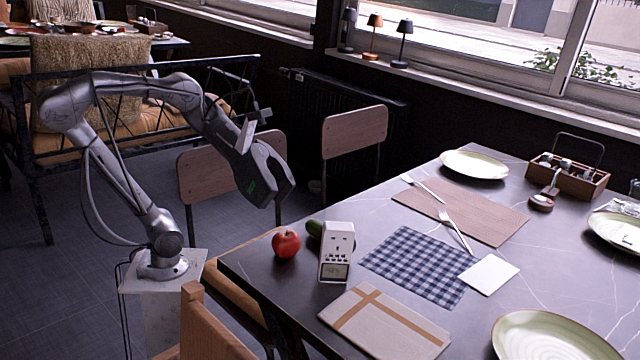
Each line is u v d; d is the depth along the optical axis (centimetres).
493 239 111.9
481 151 168.3
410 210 121.7
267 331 116.3
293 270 93.4
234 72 327.3
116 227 228.2
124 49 200.0
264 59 300.5
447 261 101.8
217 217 246.3
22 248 205.9
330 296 87.4
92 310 176.5
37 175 202.8
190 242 133.3
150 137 238.8
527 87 194.7
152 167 292.1
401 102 226.0
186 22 353.4
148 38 208.8
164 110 244.9
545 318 85.2
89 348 160.3
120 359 157.5
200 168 127.0
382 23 231.3
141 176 279.5
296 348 93.0
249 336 172.8
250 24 309.6
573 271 103.6
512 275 99.2
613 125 172.4
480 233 113.8
